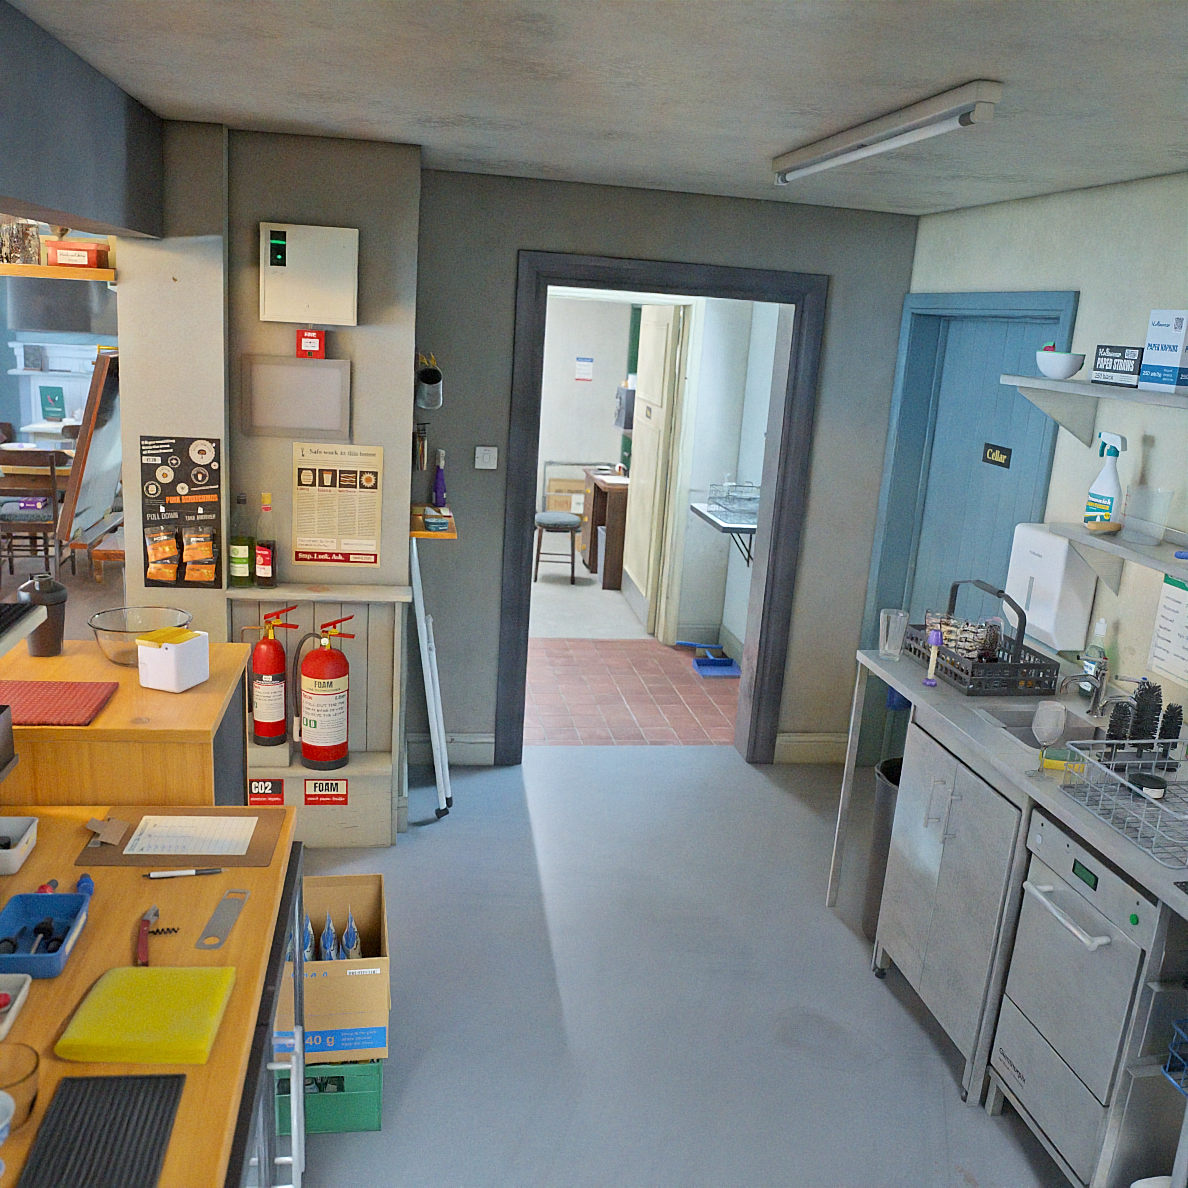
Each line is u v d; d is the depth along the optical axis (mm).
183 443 3462
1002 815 2620
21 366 9218
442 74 2385
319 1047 2468
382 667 3855
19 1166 1186
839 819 3620
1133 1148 2257
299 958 2102
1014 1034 2583
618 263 4232
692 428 6292
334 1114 2506
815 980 3270
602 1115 2645
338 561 3742
